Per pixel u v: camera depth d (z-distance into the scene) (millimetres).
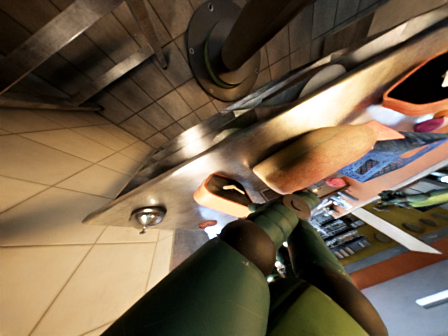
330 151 179
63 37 263
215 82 758
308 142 218
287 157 222
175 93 765
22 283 197
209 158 223
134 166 636
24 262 211
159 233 462
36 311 190
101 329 223
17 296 187
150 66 642
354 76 191
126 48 573
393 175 833
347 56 387
